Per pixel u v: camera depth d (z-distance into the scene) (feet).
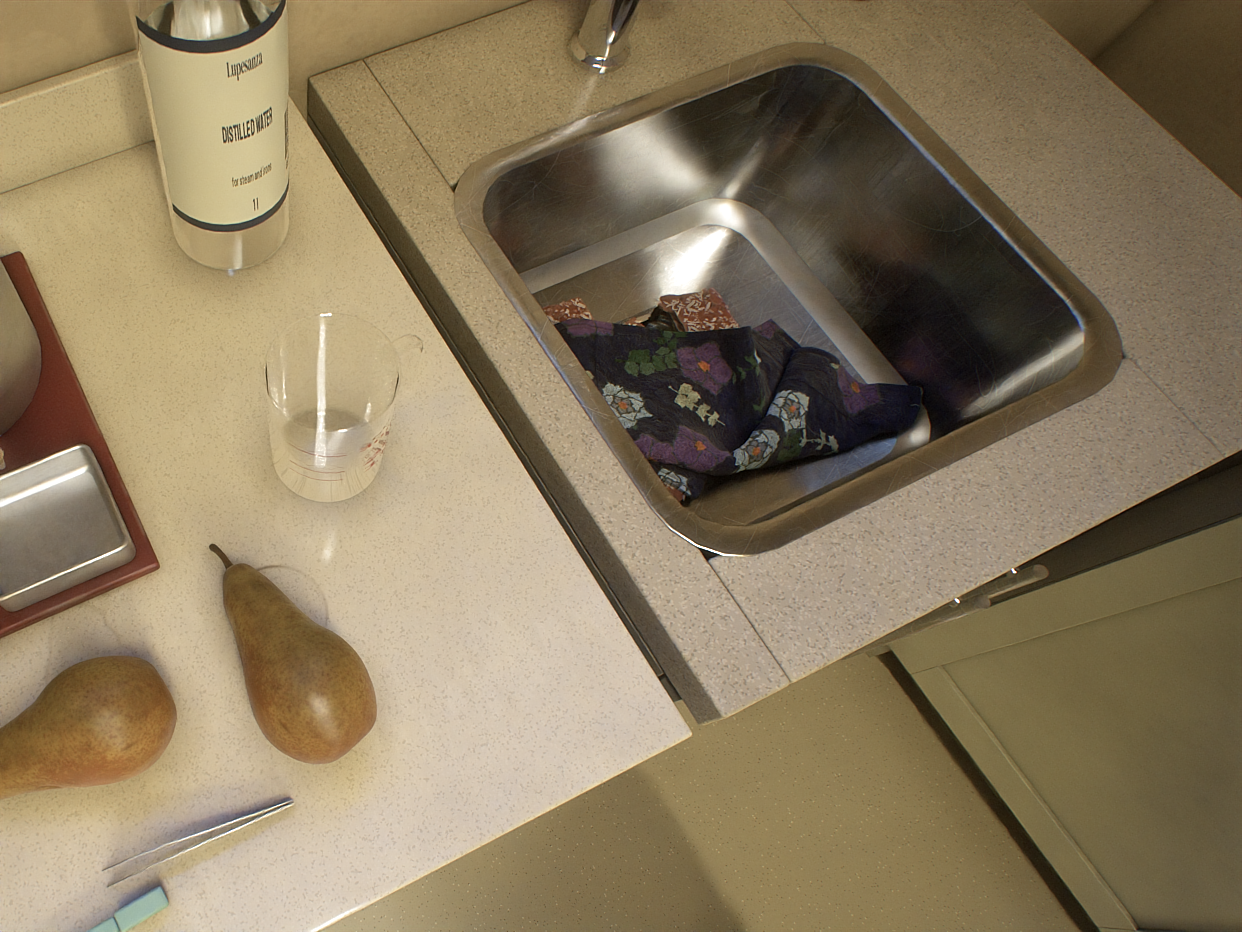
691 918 4.207
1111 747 3.547
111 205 2.030
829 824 4.371
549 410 1.838
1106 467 1.800
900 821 4.379
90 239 1.994
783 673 1.637
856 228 2.354
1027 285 2.016
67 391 1.810
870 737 4.530
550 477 1.856
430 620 1.668
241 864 1.506
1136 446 1.818
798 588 1.698
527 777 1.563
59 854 1.509
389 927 4.181
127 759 1.379
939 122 2.143
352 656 1.428
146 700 1.388
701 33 2.250
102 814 1.534
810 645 1.656
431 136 2.115
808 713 4.573
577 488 1.774
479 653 1.645
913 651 4.289
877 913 4.222
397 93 2.166
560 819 4.369
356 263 1.974
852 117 2.240
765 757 4.488
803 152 2.404
